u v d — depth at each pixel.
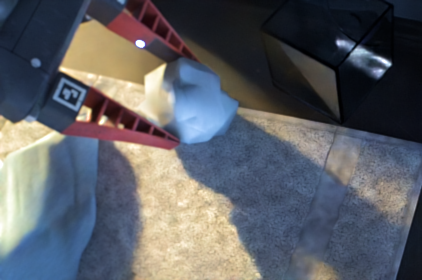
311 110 0.601
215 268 0.531
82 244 0.530
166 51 0.569
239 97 0.610
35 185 0.532
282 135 0.585
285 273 0.527
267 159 0.575
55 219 0.525
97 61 0.634
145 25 0.577
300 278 0.525
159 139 0.538
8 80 0.460
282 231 0.544
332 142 0.581
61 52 0.503
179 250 0.539
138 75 0.625
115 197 0.562
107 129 0.508
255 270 0.529
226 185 0.564
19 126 0.598
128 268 0.533
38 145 0.550
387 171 0.566
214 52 0.634
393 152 0.574
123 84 0.615
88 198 0.547
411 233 0.544
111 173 0.573
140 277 0.529
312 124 0.589
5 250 0.506
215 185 0.565
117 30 0.556
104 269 0.533
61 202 0.533
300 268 0.529
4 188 0.545
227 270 0.530
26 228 0.515
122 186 0.567
